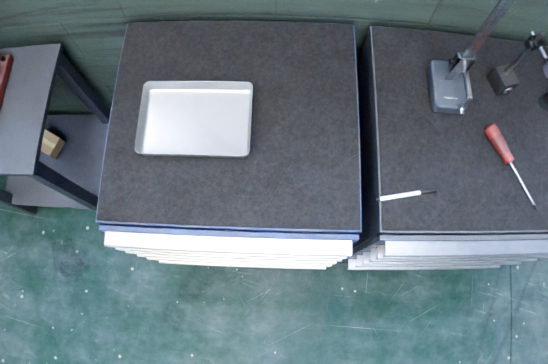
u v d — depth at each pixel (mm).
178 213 946
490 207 947
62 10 1030
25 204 1544
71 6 1017
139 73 1039
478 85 1030
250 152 983
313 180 965
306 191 959
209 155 951
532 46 836
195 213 946
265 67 1040
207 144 987
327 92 1022
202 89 1021
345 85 1027
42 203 1545
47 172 1142
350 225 938
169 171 971
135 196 956
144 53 1054
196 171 971
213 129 997
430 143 988
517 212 943
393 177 966
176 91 1023
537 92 1028
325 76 1034
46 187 1562
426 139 991
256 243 956
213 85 1007
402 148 985
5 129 1080
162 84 1005
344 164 975
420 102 1016
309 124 1000
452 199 952
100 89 1495
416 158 978
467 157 979
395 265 1285
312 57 1048
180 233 954
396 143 988
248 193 958
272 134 994
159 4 1029
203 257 1118
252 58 1047
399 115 1007
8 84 1118
